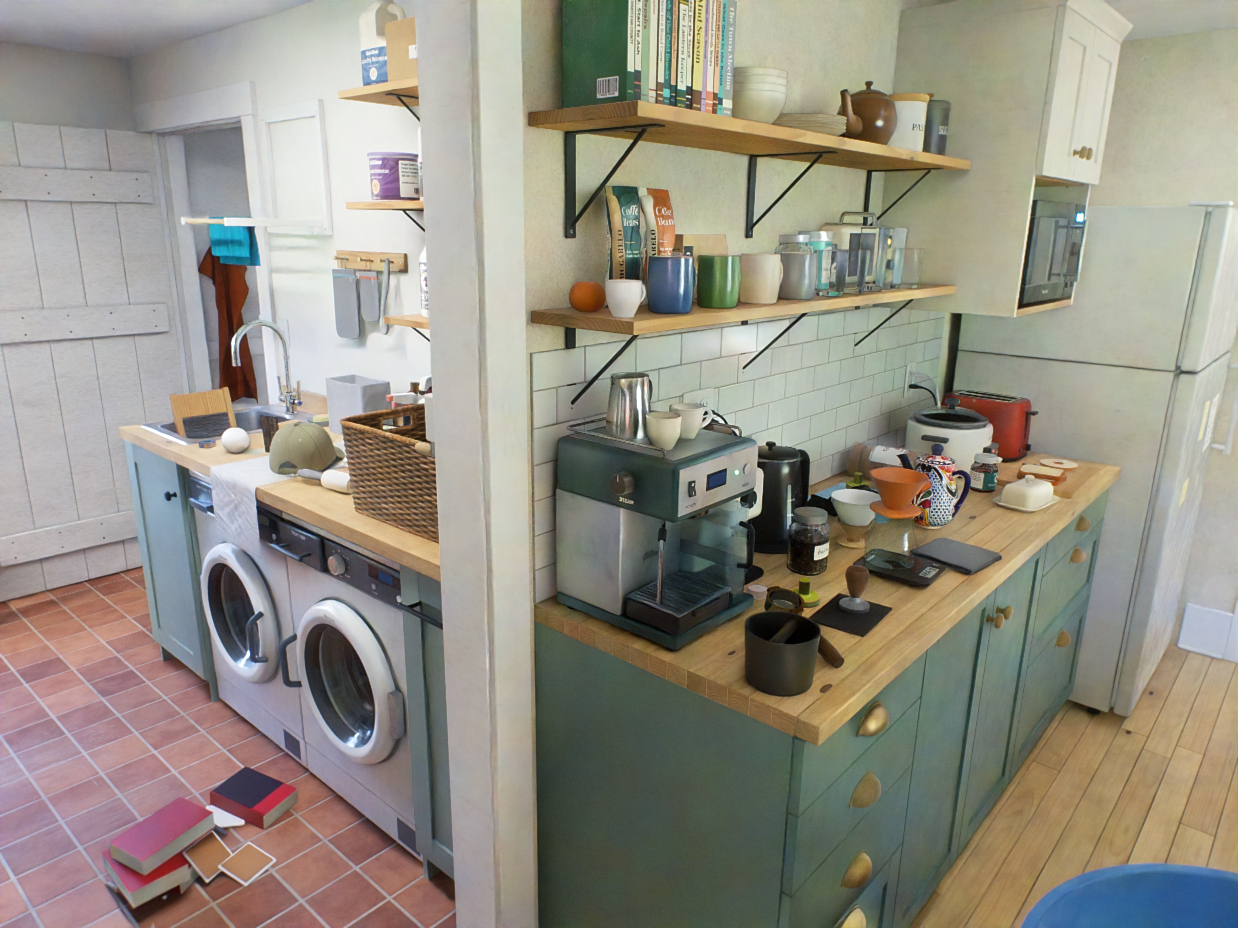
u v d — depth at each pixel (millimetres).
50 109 3608
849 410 2510
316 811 2410
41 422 3665
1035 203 2202
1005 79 2155
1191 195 3135
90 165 3611
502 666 1582
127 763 2615
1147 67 3148
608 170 1571
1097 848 2304
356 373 3031
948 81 2246
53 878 2152
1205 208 2444
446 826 2024
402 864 2214
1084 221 2434
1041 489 2235
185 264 3992
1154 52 3125
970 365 2968
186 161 4049
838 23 2073
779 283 1679
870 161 2026
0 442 3572
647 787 1525
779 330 2123
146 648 3317
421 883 2151
